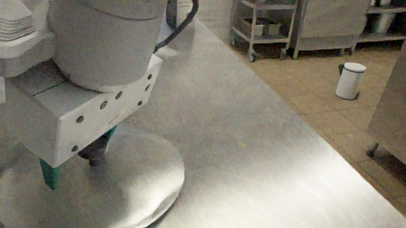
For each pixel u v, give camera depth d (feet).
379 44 12.733
